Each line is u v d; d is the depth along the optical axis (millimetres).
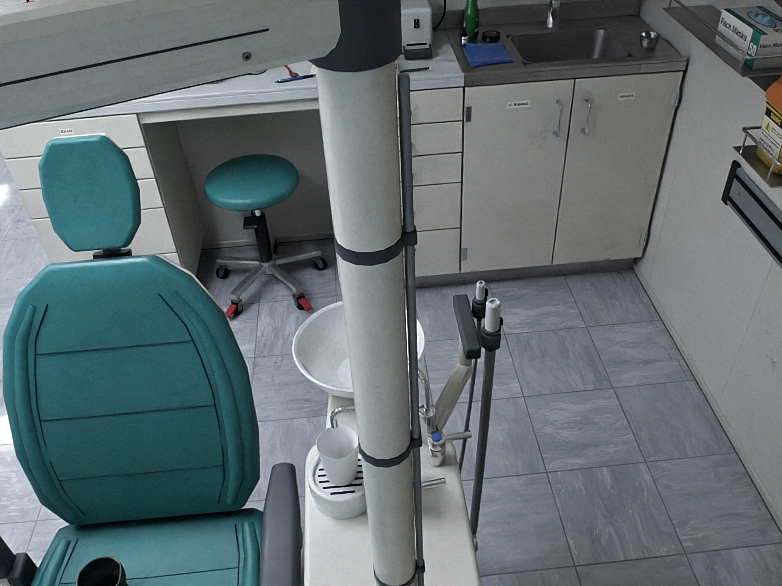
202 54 385
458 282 2785
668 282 2509
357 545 1086
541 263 2675
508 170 2401
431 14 2250
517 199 2480
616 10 2513
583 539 1921
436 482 1093
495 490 2055
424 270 2651
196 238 2811
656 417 2232
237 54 393
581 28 2448
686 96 2246
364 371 607
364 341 582
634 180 2468
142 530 1507
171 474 1449
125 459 1426
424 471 1185
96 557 1466
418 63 2272
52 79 360
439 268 2650
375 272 533
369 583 1038
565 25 2477
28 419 1381
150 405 1394
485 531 1955
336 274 2873
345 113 450
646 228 2609
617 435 2185
